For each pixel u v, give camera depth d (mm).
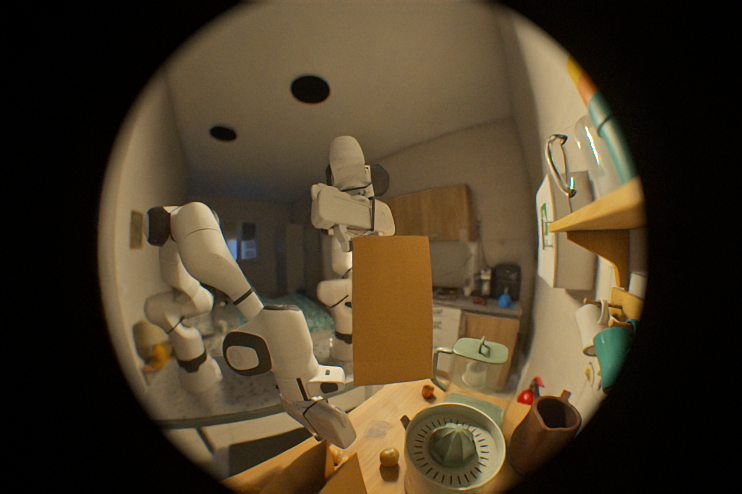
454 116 1514
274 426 838
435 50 779
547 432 129
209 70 675
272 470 189
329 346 841
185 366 354
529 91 548
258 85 990
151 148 703
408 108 1475
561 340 449
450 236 1644
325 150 2320
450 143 1855
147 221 225
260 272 4486
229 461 380
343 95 1290
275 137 1823
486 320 1182
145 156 648
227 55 623
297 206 4905
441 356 1438
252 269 4316
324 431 210
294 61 847
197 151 1636
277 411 416
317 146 2188
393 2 465
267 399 428
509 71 741
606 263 225
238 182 3019
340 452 251
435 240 1759
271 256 4744
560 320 507
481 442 169
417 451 180
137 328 566
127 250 564
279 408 421
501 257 1535
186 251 242
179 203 1732
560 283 353
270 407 404
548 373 485
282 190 3918
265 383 505
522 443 161
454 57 808
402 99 1349
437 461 152
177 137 1172
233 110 1186
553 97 334
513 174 1399
